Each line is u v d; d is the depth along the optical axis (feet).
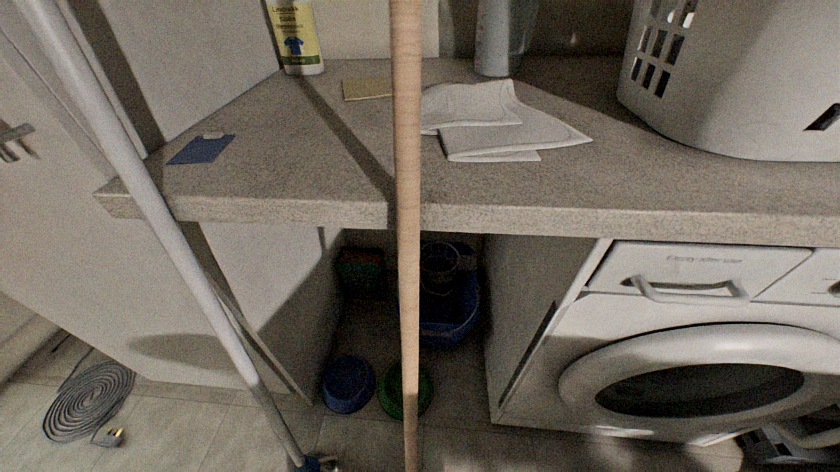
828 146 0.996
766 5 0.828
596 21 2.185
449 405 3.110
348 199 0.992
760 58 0.889
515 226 0.981
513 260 2.343
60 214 1.377
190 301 1.830
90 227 1.422
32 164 1.180
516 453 2.788
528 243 1.991
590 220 0.933
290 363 2.583
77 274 1.741
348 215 1.022
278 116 1.580
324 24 2.370
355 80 1.979
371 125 1.445
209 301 1.263
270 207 1.033
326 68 2.299
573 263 1.347
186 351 2.422
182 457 2.861
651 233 0.944
